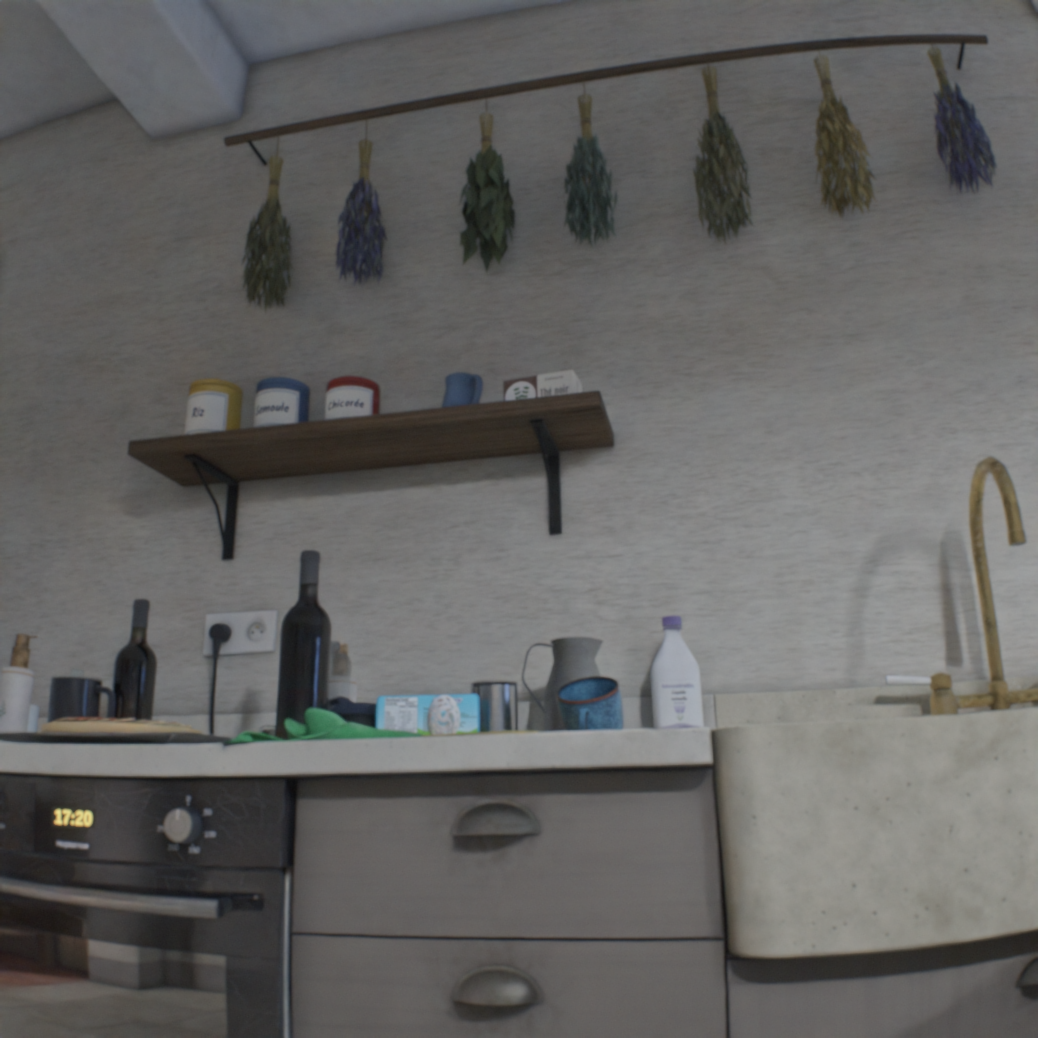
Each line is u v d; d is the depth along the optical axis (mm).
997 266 1735
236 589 1878
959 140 1682
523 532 1783
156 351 2097
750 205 1795
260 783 1116
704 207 1905
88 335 2156
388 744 1081
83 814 1152
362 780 1116
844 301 1781
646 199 1940
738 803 986
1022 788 920
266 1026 1028
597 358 1857
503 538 1788
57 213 2304
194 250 2160
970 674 1539
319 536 1873
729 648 1637
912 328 1736
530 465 1820
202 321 2094
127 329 2135
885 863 931
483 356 1914
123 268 2193
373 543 1843
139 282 2169
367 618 1799
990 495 1617
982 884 902
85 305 2186
